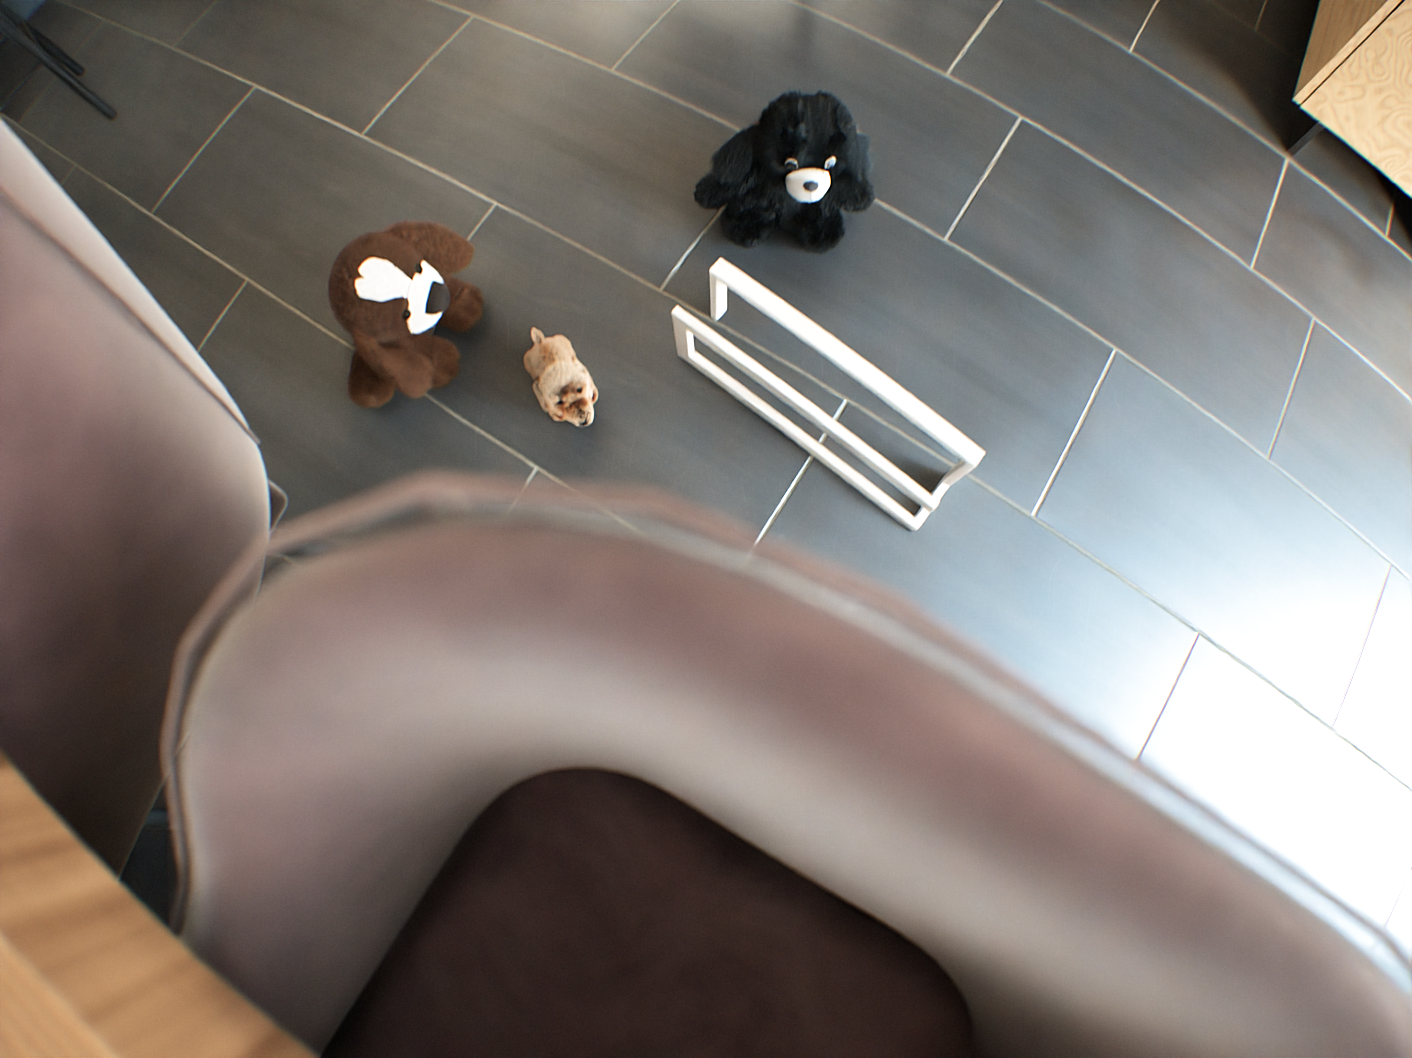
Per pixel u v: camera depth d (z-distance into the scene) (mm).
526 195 1057
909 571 972
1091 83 1101
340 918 364
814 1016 449
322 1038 438
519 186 1059
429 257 866
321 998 399
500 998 450
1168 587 969
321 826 295
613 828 469
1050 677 951
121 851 490
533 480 990
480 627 184
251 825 255
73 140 1097
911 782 173
